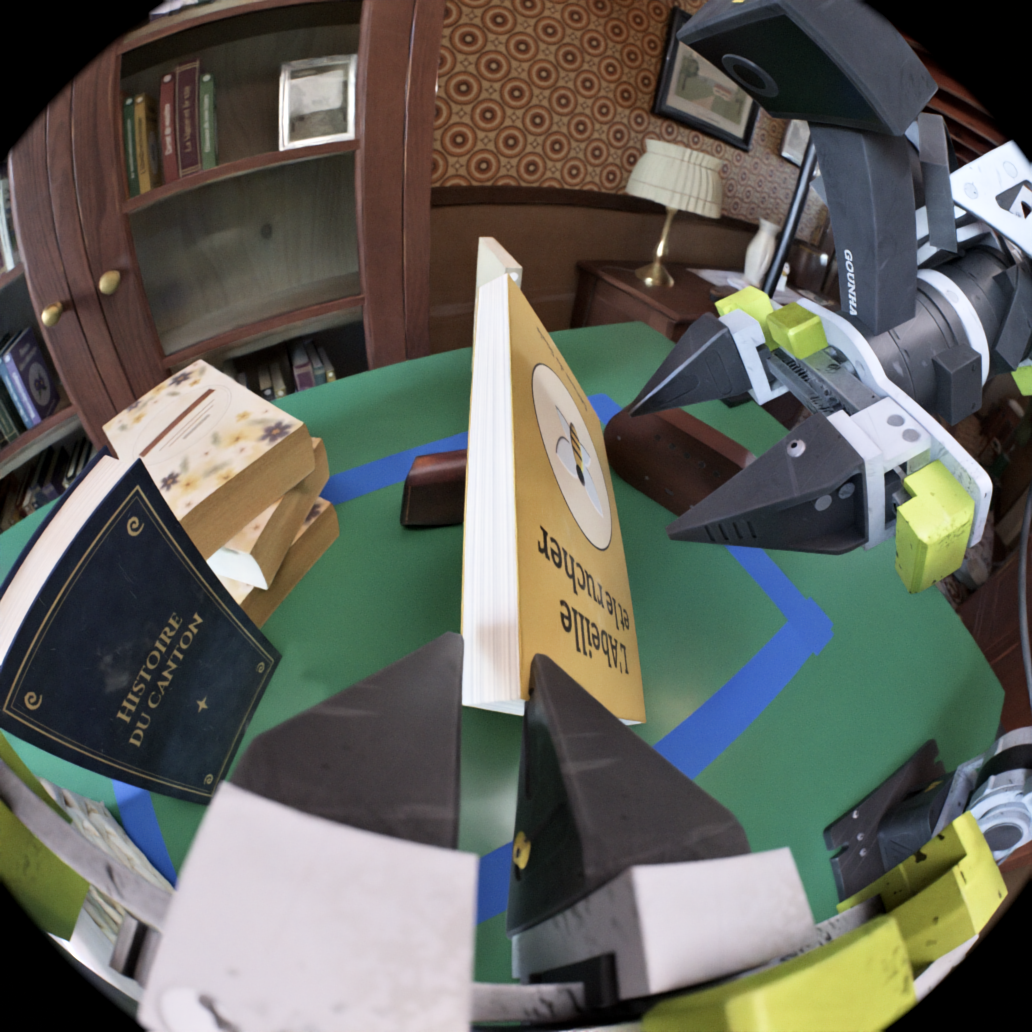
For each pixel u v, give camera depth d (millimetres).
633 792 53
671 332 944
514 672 88
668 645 309
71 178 182
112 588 120
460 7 404
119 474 123
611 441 399
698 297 1014
